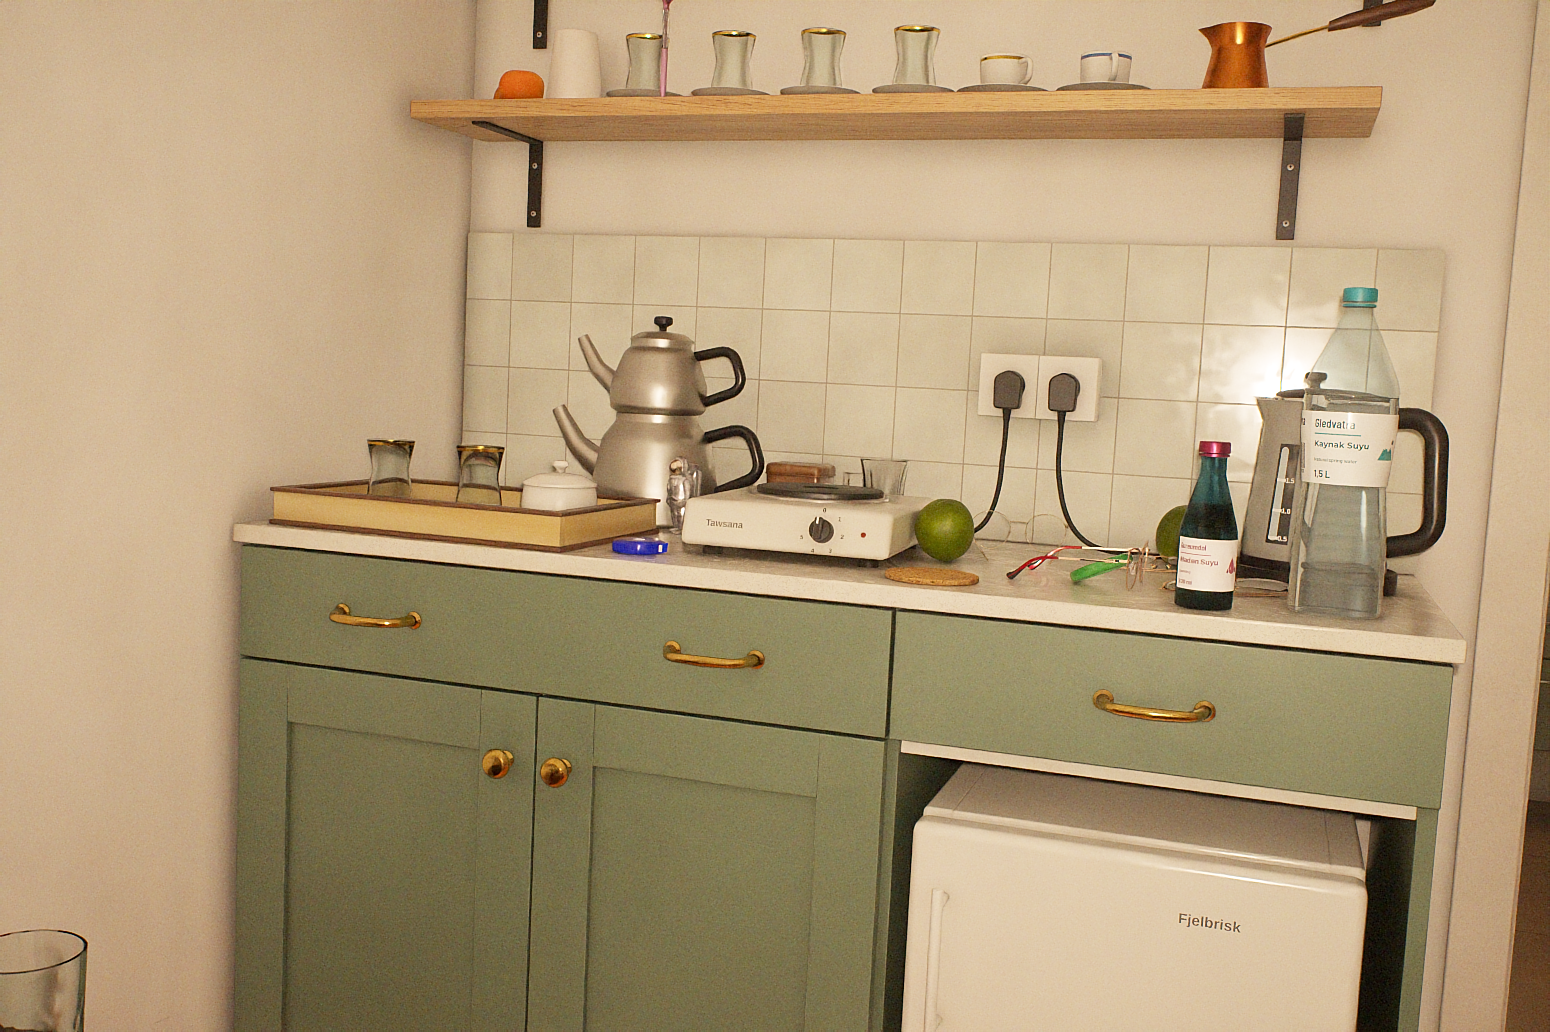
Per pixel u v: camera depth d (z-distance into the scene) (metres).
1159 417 1.914
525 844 1.672
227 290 1.730
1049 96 1.743
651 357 1.948
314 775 1.768
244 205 1.747
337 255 1.926
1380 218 1.822
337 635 1.733
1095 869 1.458
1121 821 1.547
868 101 1.814
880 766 1.528
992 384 1.937
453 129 2.107
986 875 1.495
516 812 1.673
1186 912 1.433
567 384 2.187
